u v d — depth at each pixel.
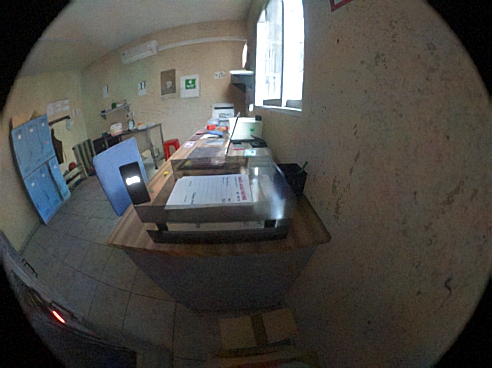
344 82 0.238
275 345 0.507
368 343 0.115
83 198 1.518
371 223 0.217
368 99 0.188
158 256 0.318
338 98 0.276
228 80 2.210
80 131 1.816
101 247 0.914
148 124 2.279
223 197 0.353
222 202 0.336
